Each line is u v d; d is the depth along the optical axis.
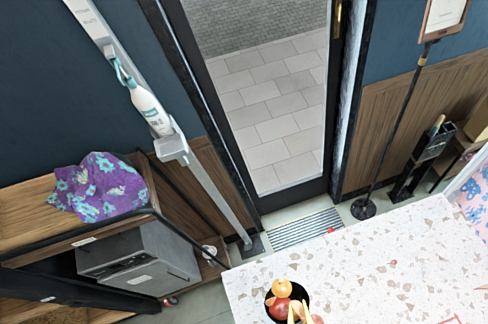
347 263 0.655
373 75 0.882
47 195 0.721
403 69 0.909
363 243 0.673
